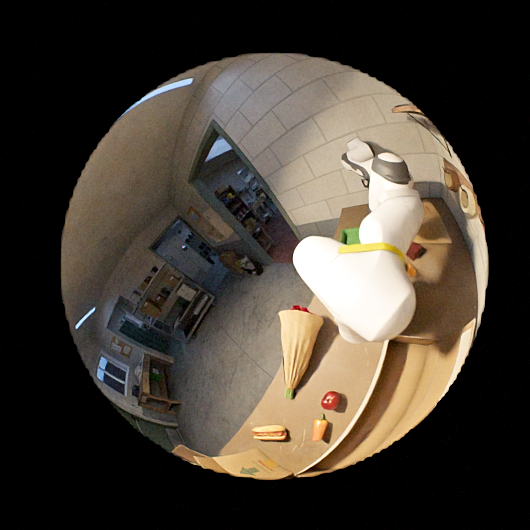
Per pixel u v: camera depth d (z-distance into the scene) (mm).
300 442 189
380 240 151
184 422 1017
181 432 811
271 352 1404
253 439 245
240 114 561
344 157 448
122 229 1253
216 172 3223
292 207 1176
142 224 1895
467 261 153
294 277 2019
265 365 1321
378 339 113
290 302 1752
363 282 132
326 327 463
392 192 182
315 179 834
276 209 5035
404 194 168
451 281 207
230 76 244
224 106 506
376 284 121
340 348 379
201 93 371
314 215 1129
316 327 406
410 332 256
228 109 530
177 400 1390
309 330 393
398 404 134
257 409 355
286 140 663
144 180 1002
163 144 765
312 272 210
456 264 204
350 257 165
